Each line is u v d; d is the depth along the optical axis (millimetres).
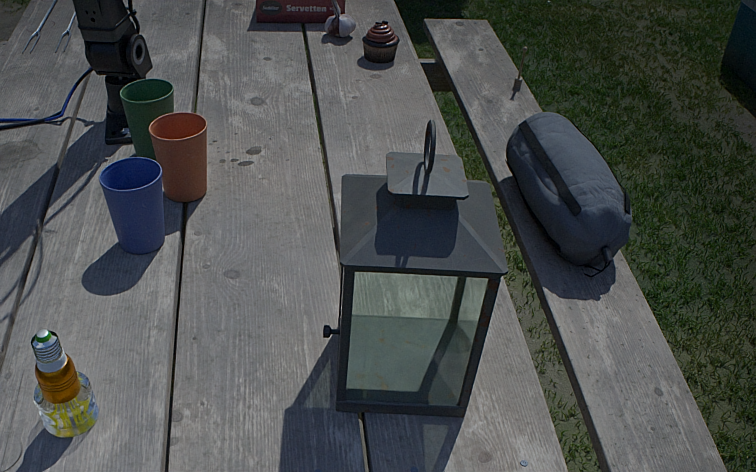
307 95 1159
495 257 593
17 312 866
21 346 830
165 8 1415
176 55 1270
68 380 703
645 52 2897
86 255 923
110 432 750
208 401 771
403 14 3095
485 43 1940
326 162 1053
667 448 1086
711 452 1079
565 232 1274
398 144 1058
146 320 846
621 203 1248
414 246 597
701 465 1065
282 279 881
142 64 1052
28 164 1065
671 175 2310
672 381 1167
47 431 754
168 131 953
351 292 628
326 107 1131
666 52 2906
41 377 693
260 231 939
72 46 1322
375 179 643
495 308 840
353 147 1055
